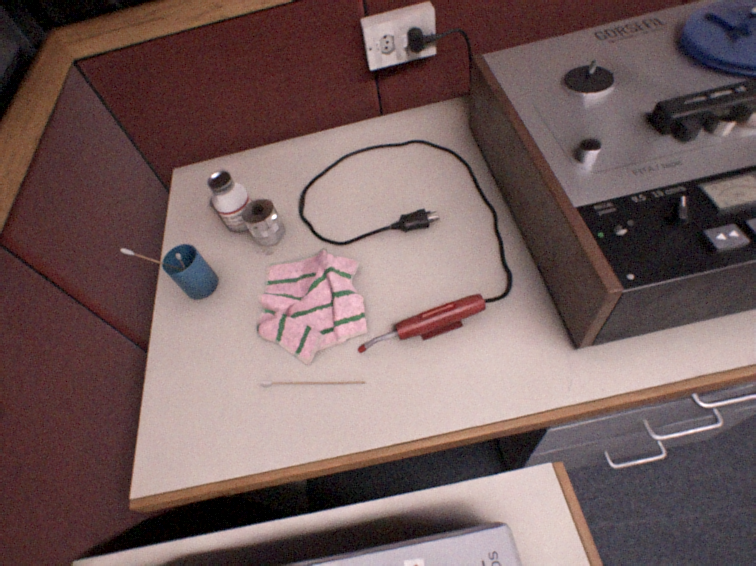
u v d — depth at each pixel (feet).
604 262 1.514
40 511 1.554
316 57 2.572
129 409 2.180
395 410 1.836
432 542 1.171
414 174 2.574
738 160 1.674
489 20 2.561
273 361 2.055
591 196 1.695
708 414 2.684
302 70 2.622
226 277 2.380
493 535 1.157
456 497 1.502
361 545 1.469
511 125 1.979
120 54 2.378
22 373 1.613
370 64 2.548
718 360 1.730
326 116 2.902
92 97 2.467
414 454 1.803
